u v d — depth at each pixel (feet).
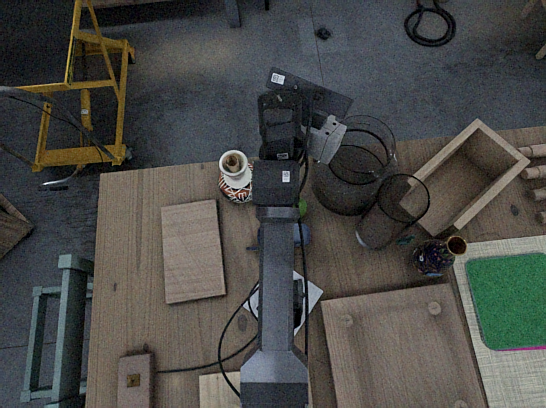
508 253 2.871
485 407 2.545
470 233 2.945
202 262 2.904
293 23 7.258
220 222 3.067
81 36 5.259
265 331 1.428
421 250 2.695
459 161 3.088
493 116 6.399
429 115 6.460
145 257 2.997
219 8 7.464
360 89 6.695
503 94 6.533
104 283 2.943
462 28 7.042
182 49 7.165
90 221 6.089
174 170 3.241
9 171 6.456
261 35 7.195
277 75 1.706
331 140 1.775
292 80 1.691
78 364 3.041
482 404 2.478
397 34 7.062
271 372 1.418
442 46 6.926
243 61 7.010
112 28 7.412
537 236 2.905
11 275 5.849
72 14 4.813
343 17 7.253
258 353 1.421
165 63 7.073
